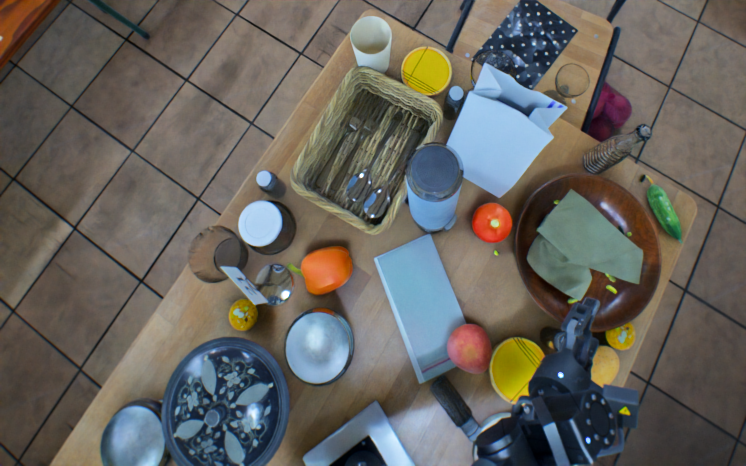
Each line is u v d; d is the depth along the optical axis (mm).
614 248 827
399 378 807
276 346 823
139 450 743
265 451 640
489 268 859
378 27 902
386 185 888
